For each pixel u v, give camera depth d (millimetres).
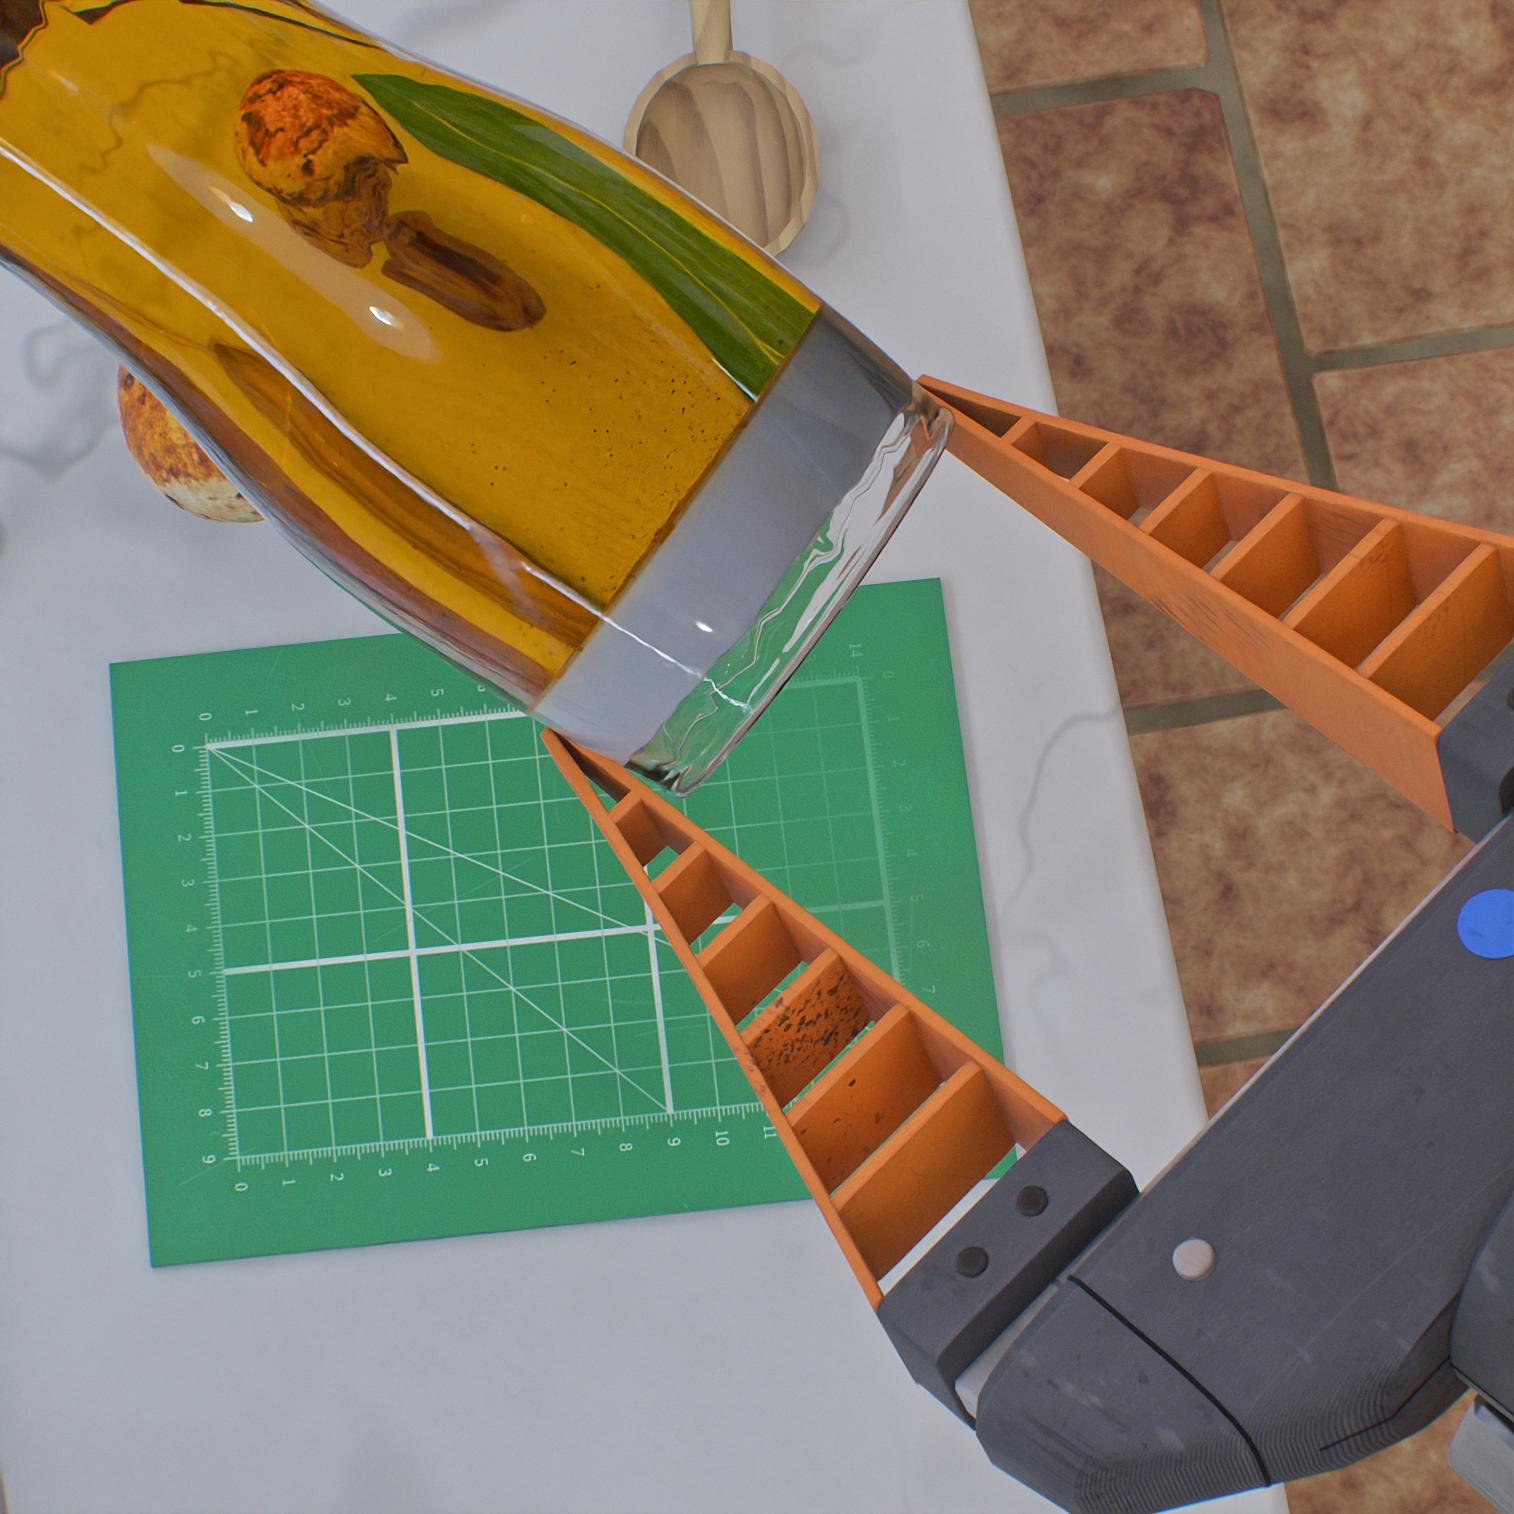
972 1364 559
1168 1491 548
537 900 861
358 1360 832
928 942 860
